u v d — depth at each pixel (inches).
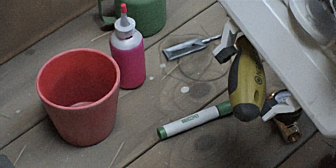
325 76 26.48
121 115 40.28
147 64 42.81
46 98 37.75
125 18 38.40
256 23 27.48
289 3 26.41
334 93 26.30
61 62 38.47
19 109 40.77
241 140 38.94
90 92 40.19
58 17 44.35
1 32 41.53
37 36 43.92
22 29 42.65
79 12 45.49
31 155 38.58
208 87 41.49
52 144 39.05
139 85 41.46
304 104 27.04
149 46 43.93
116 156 38.42
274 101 28.69
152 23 43.59
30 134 39.54
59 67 38.55
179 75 42.16
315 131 39.29
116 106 38.20
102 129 38.02
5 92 41.65
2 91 41.71
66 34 44.70
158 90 41.44
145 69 41.45
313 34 25.89
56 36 44.61
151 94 41.25
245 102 27.29
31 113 40.56
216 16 45.40
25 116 40.42
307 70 26.71
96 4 46.25
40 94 36.37
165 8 44.17
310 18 26.17
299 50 26.74
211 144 38.81
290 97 27.63
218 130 39.43
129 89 41.54
